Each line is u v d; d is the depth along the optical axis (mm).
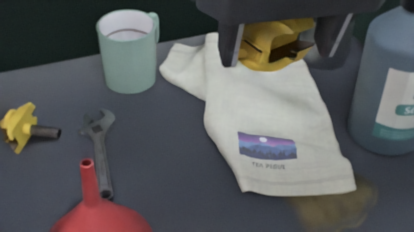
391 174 722
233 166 704
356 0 342
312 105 813
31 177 706
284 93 827
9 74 862
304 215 669
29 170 715
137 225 619
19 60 900
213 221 661
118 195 687
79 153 739
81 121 786
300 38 892
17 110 738
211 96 786
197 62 841
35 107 763
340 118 801
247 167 704
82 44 922
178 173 716
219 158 737
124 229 597
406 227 659
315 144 756
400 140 728
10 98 820
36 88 838
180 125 783
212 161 733
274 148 735
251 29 390
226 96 780
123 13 829
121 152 742
